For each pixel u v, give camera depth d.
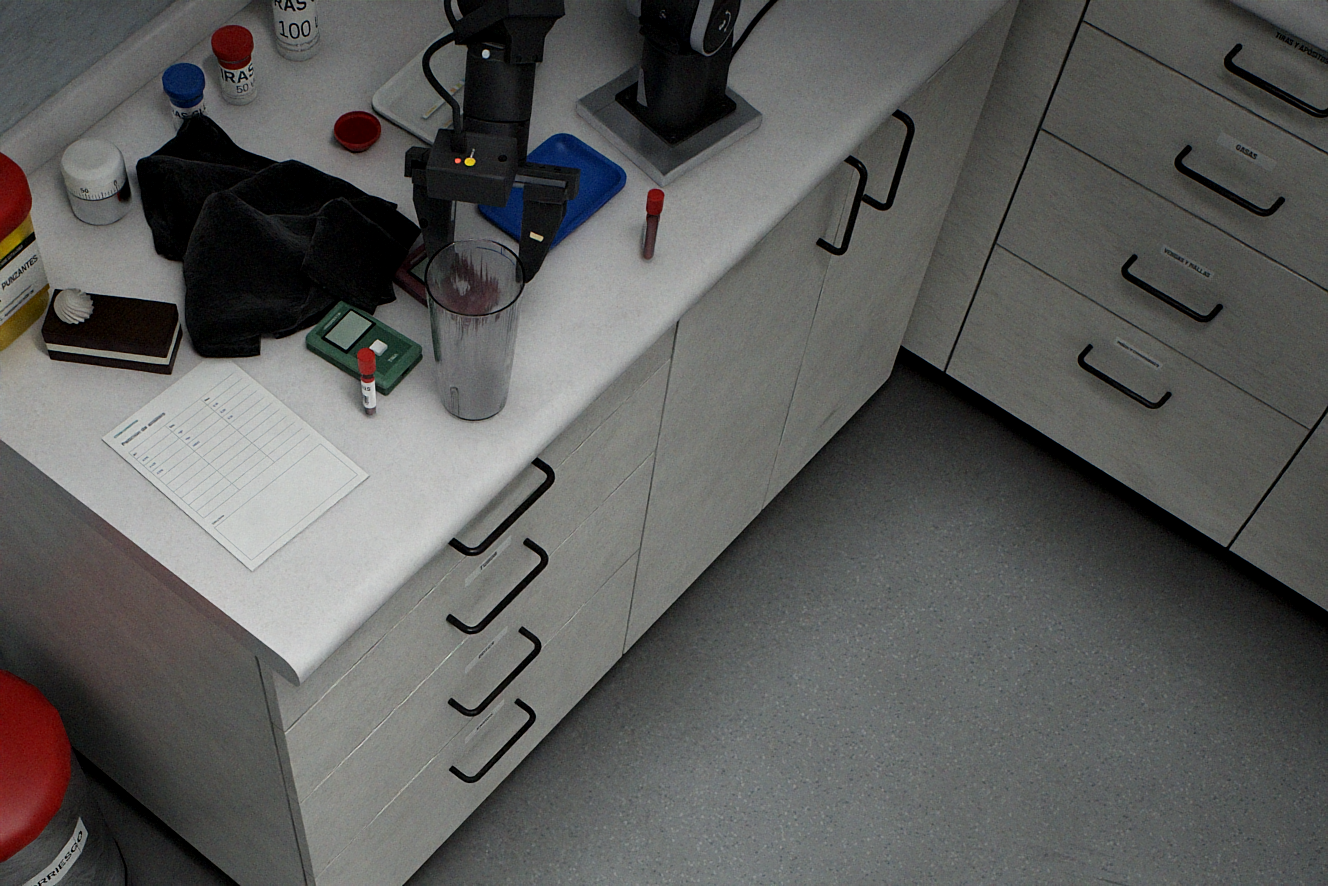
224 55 1.692
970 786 2.436
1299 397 2.201
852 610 2.555
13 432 1.589
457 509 1.556
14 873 2.004
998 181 2.278
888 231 2.149
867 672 2.512
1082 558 2.589
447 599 1.764
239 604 1.511
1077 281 2.309
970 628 2.541
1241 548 2.454
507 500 1.724
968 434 2.683
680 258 1.666
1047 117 2.155
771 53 1.776
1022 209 2.284
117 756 2.215
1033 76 2.126
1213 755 2.453
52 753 1.984
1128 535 2.605
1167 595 2.561
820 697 2.496
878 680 2.507
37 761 1.976
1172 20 1.950
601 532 2.010
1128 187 2.148
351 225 1.610
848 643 2.532
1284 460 2.289
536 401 1.598
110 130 1.740
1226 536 2.457
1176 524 2.602
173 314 1.591
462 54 1.776
